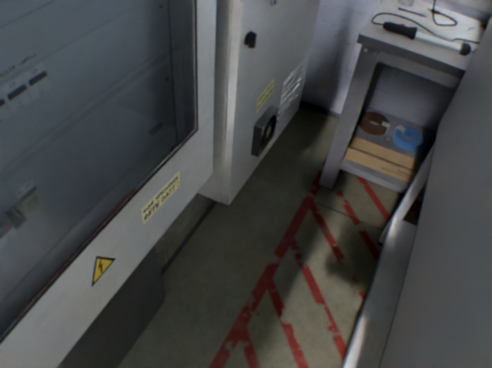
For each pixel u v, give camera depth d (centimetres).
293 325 153.3
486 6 158.4
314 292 164.2
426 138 212.0
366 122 210.0
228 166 102.4
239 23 72.0
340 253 179.8
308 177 211.5
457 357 41.9
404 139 202.5
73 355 100.9
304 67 132.7
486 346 36.3
